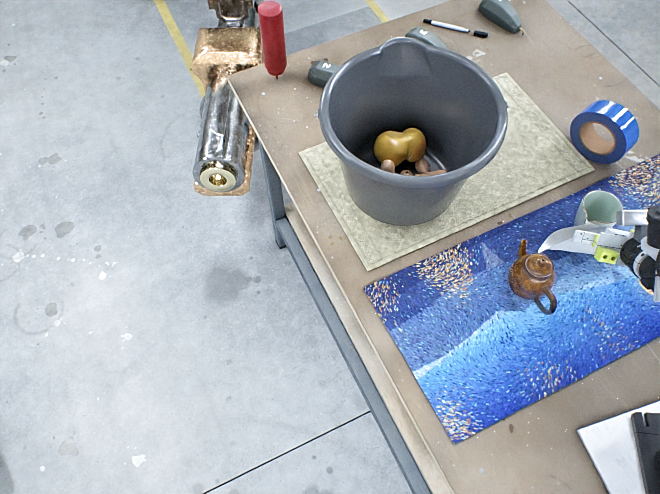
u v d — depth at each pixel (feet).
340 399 5.988
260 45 6.752
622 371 3.435
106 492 5.558
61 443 5.795
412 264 3.818
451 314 3.620
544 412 3.319
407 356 3.483
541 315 3.605
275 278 6.711
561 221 3.960
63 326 6.437
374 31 4.978
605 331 3.551
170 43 8.761
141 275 6.751
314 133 4.403
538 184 4.116
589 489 3.108
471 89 3.685
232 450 5.742
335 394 6.015
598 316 3.594
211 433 5.828
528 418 3.303
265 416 5.908
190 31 8.893
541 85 4.630
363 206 3.834
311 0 9.233
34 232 7.070
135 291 6.647
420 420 3.304
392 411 5.233
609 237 3.167
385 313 3.628
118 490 5.566
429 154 4.238
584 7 9.071
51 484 5.601
